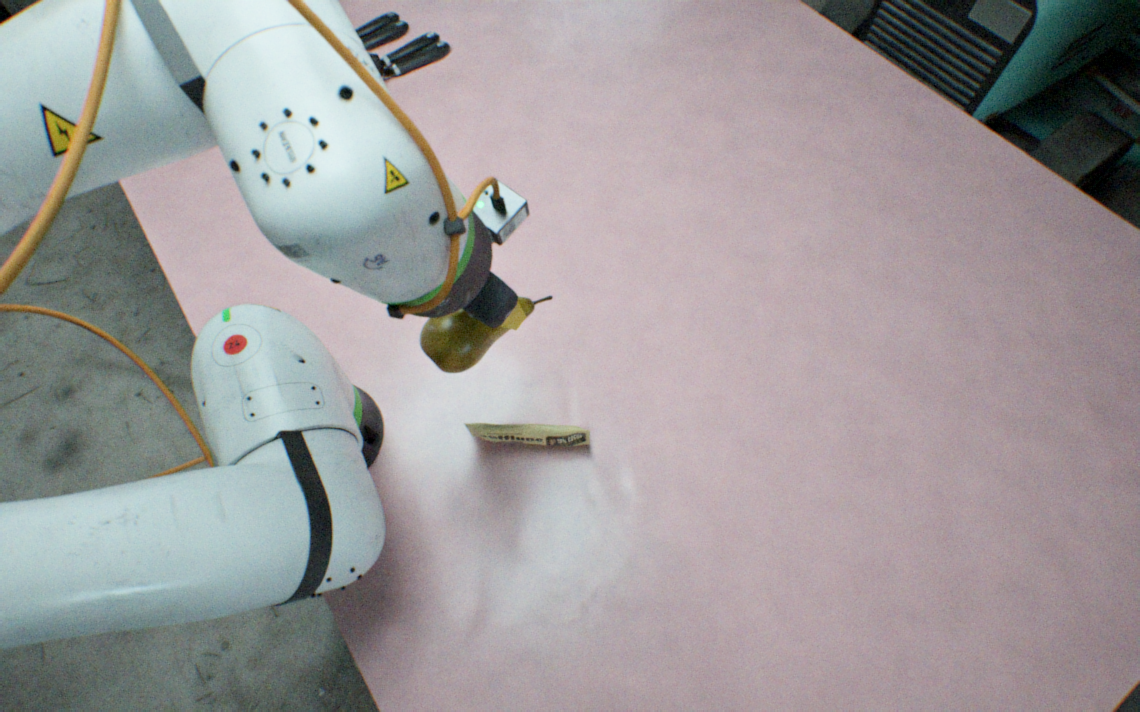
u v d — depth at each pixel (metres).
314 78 0.323
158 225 1.006
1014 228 0.983
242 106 0.322
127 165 0.374
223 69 0.327
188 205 1.025
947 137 1.080
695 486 0.792
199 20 0.334
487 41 1.218
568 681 0.689
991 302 0.918
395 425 0.836
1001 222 0.989
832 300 0.923
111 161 0.366
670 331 0.901
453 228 0.385
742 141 1.081
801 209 1.007
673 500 0.784
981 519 0.768
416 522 0.774
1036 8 1.311
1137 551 0.748
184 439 1.630
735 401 0.847
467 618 0.721
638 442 0.821
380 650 0.706
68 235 1.960
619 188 1.032
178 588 0.445
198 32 0.335
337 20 0.357
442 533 0.767
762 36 1.216
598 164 1.059
